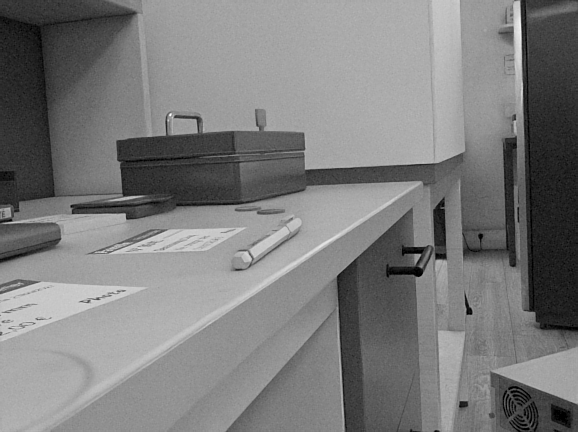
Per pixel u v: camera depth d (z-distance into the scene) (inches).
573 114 98.36
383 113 37.95
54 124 42.45
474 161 185.14
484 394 79.43
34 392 6.02
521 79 102.64
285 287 11.50
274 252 13.59
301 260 12.69
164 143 28.07
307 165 39.62
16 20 40.01
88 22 41.02
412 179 38.05
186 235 17.34
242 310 9.48
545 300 103.73
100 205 23.31
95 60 41.13
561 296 102.12
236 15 40.07
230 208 25.39
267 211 22.04
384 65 37.68
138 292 10.29
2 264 14.12
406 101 37.50
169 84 41.86
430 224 38.40
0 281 12.01
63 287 10.98
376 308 23.47
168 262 13.09
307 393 21.24
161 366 7.12
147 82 40.80
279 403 21.57
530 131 102.57
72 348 7.38
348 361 20.82
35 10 37.86
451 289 74.95
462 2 182.07
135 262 13.33
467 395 75.60
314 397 21.19
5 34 39.03
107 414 6.10
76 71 41.60
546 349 94.88
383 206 22.89
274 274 11.20
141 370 6.71
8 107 39.07
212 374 8.40
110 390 6.16
